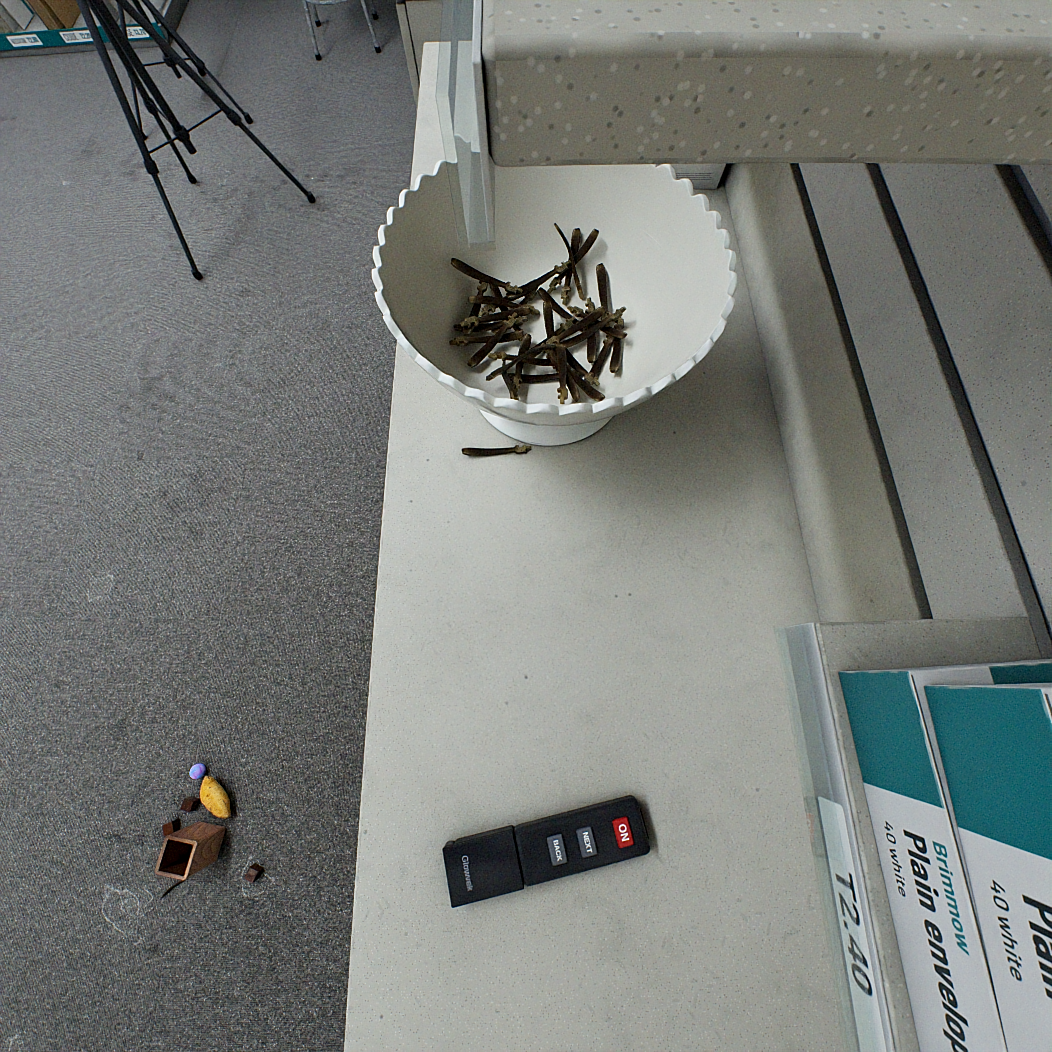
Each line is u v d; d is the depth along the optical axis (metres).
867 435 0.391
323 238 1.768
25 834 1.152
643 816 0.411
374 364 1.584
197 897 1.109
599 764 0.425
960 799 0.182
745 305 0.586
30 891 1.113
